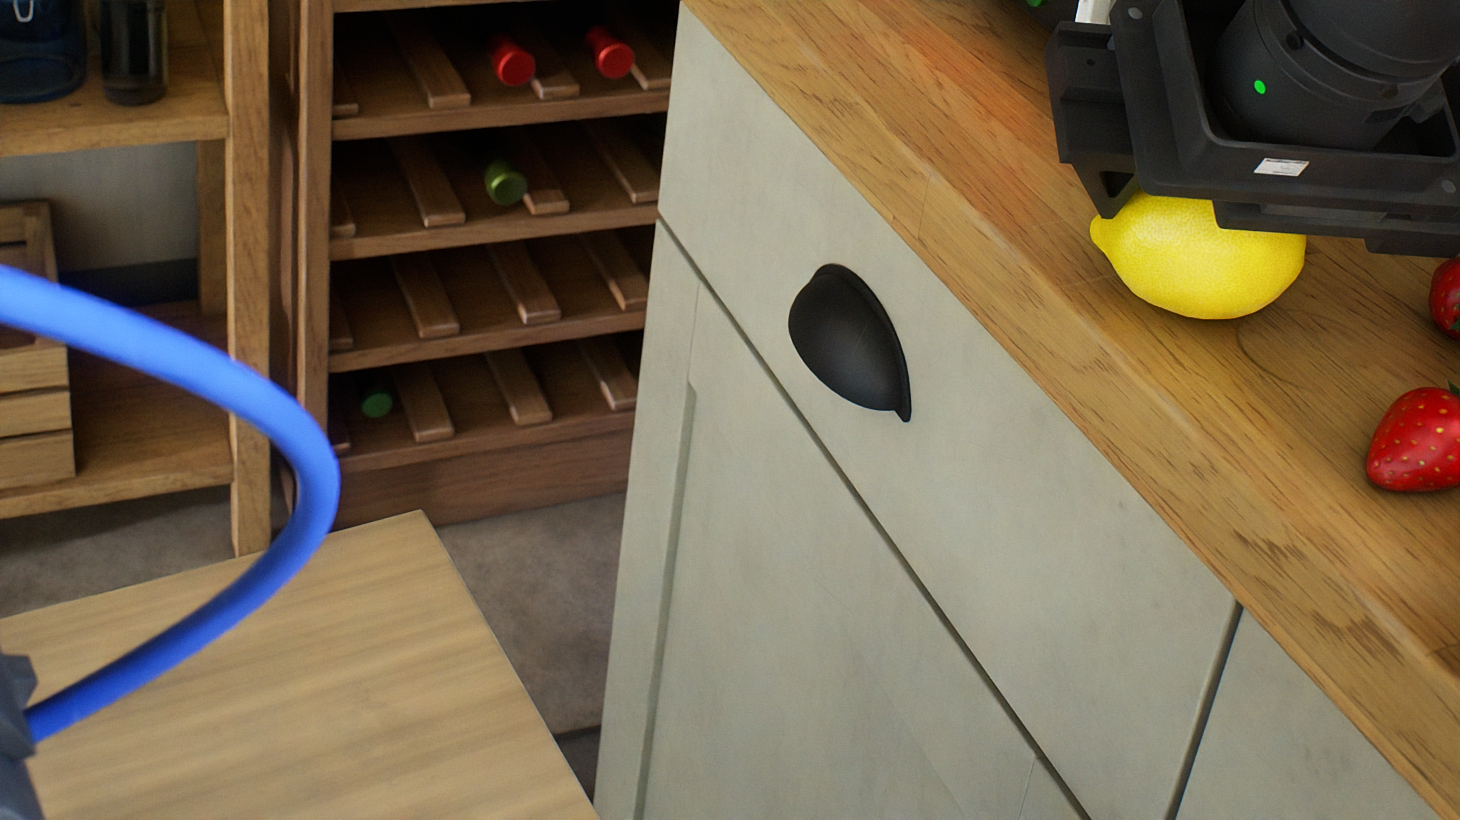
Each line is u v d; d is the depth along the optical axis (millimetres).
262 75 1413
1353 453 500
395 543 553
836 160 718
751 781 929
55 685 481
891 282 727
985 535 665
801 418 828
